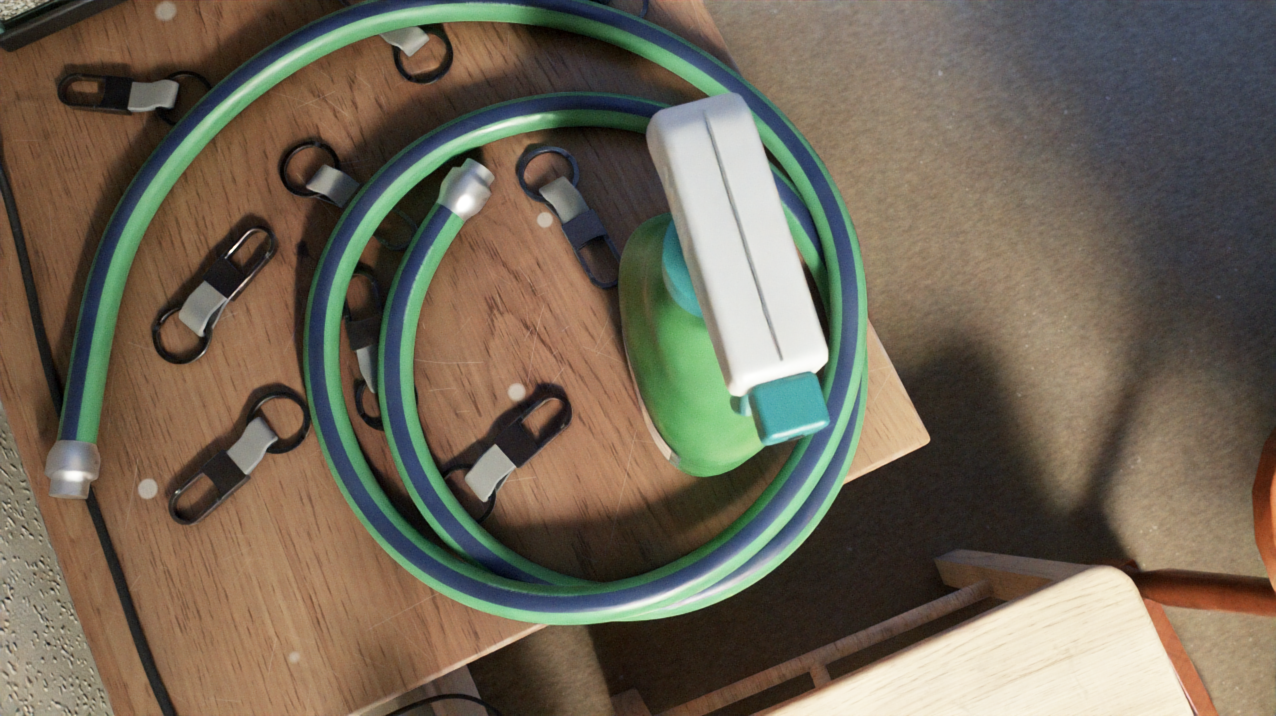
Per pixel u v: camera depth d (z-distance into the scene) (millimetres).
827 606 1270
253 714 487
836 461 486
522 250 523
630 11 545
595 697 1255
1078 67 1385
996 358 1319
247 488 505
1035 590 837
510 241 524
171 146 516
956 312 1330
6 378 515
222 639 493
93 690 518
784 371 240
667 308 337
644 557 497
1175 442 1298
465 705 1166
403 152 510
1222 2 1398
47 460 484
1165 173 1358
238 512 503
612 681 1258
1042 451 1298
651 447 506
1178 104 1374
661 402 390
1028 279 1336
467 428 508
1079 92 1378
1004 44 1391
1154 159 1361
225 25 546
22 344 518
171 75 536
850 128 1373
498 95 537
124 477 506
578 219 519
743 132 252
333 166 532
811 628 1266
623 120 519
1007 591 1022
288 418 510
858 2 1404
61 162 534
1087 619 823
